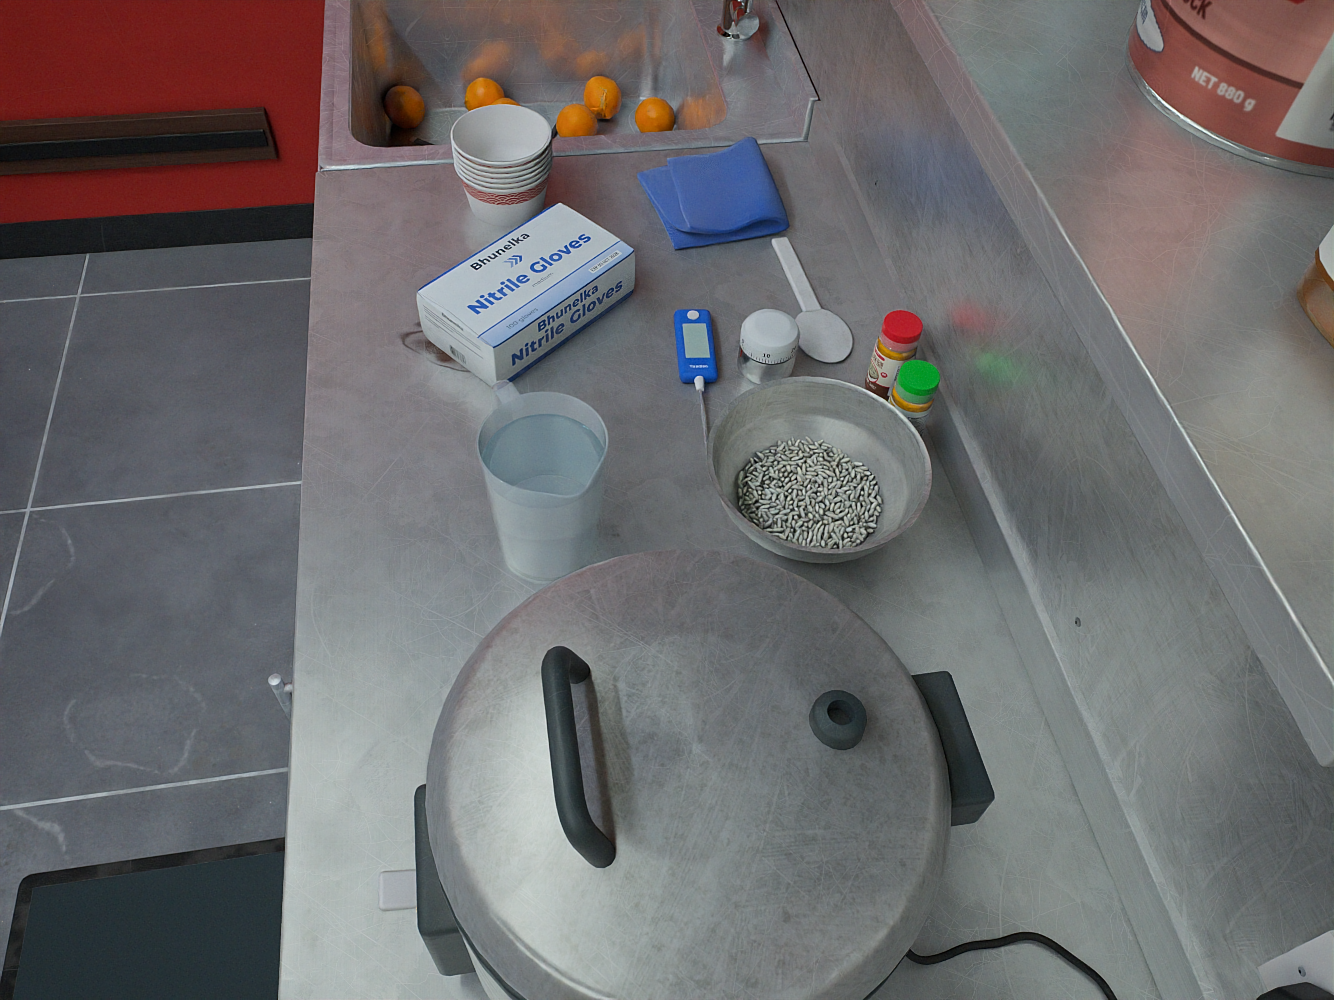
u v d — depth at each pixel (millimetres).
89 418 2223
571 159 1363
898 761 617
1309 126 367
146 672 1881
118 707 1839
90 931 1612
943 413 1064
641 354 1159
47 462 2149
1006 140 385
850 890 570
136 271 2498
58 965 1582
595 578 686
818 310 1204
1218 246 353
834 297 1229
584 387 1126
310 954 775
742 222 1269
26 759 1775
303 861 815
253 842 1708
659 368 1147
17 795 1738
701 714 617
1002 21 434
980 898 822
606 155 1372
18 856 1680
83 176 2371
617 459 1069
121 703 1843
